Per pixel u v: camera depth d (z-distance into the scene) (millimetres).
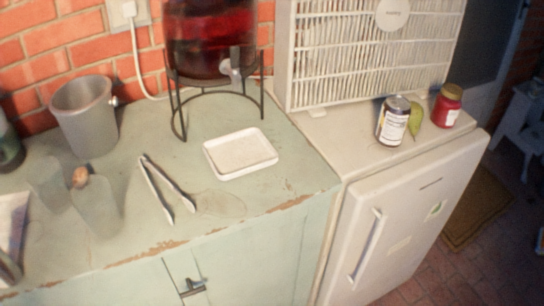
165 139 764
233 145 751
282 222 699
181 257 620
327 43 802
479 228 1629
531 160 2052
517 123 1835
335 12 716
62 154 715
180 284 677
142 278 607
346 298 1101
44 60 675
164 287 659
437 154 796
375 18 751
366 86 944
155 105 856
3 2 533
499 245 1558
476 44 1449
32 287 472
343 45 778
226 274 748
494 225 1654
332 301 1048
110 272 537
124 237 573
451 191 944
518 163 2021
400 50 841
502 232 1617
